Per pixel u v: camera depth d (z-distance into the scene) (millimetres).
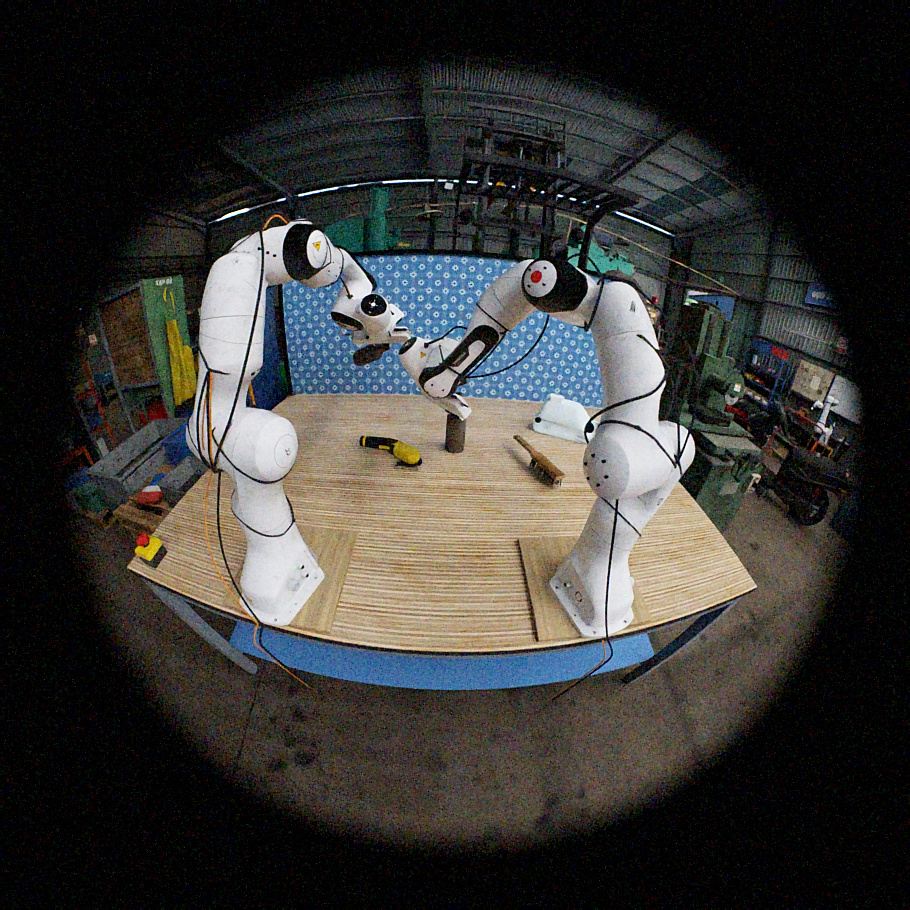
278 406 1349
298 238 317
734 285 5019
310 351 1374
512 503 839
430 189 6563
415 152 4845
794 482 1773
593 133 3268
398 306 1283
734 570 576
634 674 920
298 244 321
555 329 1352
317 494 808
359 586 567
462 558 660
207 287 262
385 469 943
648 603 536
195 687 695
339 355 1398
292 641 898
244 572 446
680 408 1276
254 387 2765
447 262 1177
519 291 519
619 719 810
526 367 1462
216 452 328
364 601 538
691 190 3957
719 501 1374
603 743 725
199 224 5442
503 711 913
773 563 1424
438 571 624
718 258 5299
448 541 703
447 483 902
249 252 307
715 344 1409
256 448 329
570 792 560
